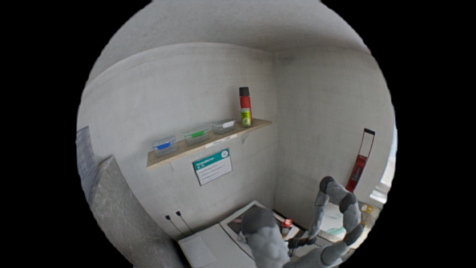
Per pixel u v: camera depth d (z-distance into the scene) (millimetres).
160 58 511
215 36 576
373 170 444
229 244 736
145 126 585
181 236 889
